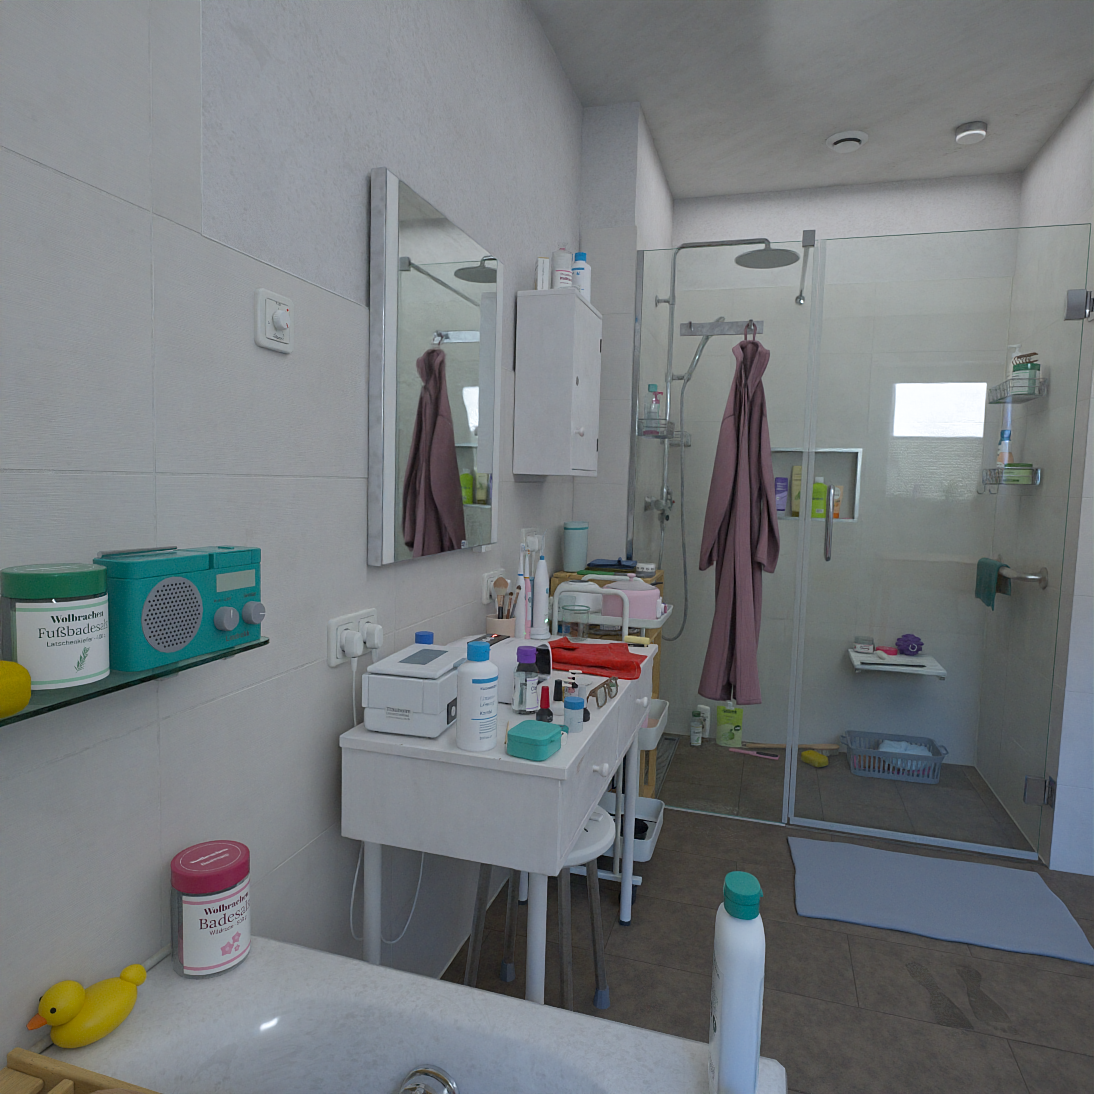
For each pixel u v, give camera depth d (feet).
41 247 2.431
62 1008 2.499
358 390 4.314
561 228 8.125
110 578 2.470
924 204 10.435
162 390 2.942
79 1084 2.301
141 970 2.738
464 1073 2.708
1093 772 7.624
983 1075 5.009
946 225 10.373
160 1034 2.643
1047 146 9.123
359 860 4.337
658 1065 2.563
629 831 6.533
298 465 3.808
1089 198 7.763
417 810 3.946
